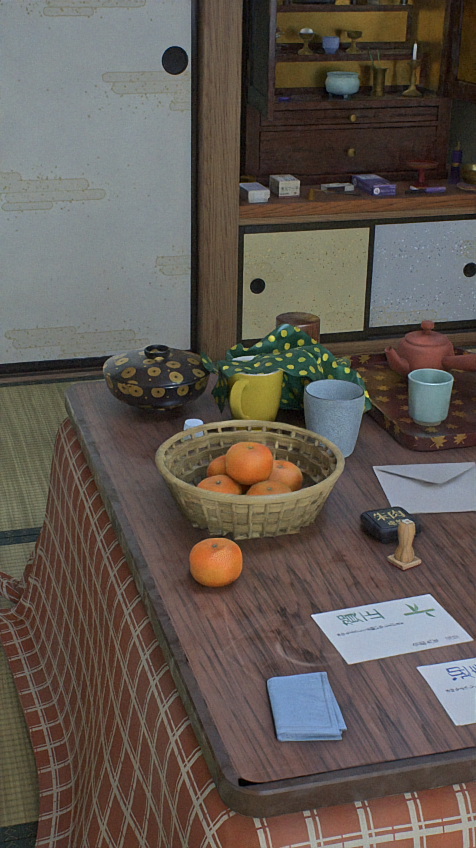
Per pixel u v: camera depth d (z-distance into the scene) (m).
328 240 3.580
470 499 1.718
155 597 1.471
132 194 3.415
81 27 3.211
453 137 4.020
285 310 3.628
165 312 3.575
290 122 3.632
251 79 3.512
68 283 3.463
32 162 3.309
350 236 3.594
